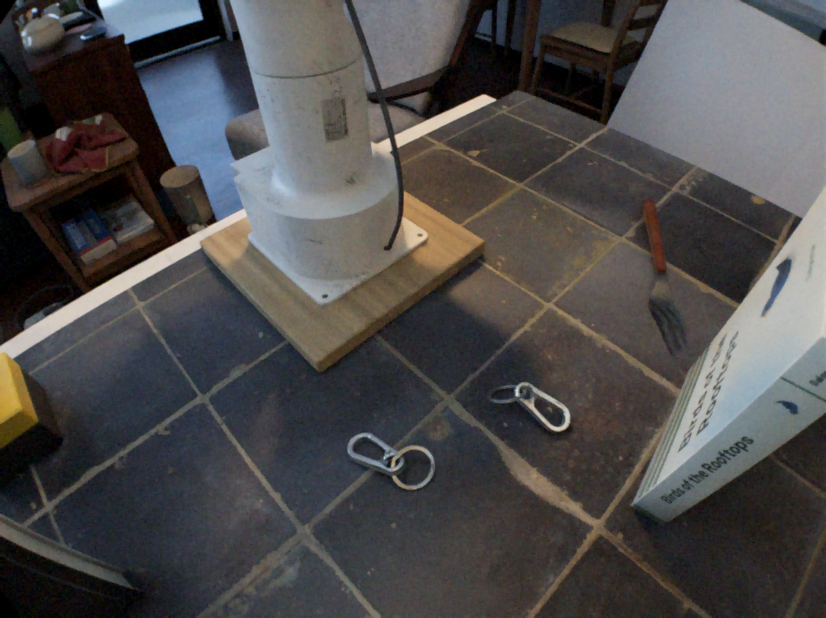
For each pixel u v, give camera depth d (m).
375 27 1.545
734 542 0.271
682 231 0.477
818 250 0.185
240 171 0.378
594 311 0.401
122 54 1.337
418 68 1.504
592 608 0.249
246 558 0.265
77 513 0.276
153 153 1.608
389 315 0.381
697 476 0.228
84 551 0.260
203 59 2.914
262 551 0.269
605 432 0.325
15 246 1.428
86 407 0.329
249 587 0.254
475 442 0.319
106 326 0.383
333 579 0.260
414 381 0.351
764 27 1.149
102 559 0.258
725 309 0.404
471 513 0.287
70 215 1.539
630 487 0.298
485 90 2.535
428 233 0.441
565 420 0.323
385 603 0.252
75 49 1.229
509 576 0.262
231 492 0.292
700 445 0.215
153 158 1.618
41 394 0.324
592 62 1.868
